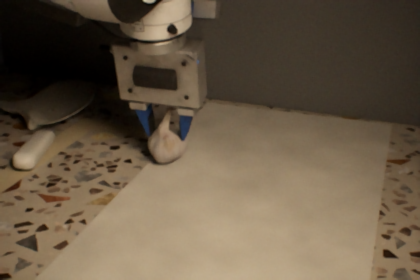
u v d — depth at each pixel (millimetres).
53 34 1201
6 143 938
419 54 992
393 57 1007
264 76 1091
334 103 1067
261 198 782
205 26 1094
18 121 1021
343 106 1064
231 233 705
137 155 906
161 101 814
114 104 1104
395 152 932
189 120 830
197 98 795
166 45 749
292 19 1039
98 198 784
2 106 1034
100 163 879
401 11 978
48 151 913
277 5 1039
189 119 829
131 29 732
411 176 858
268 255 665
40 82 1212
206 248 675
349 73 1040
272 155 903
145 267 641
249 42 1078
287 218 738
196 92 790
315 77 1062
